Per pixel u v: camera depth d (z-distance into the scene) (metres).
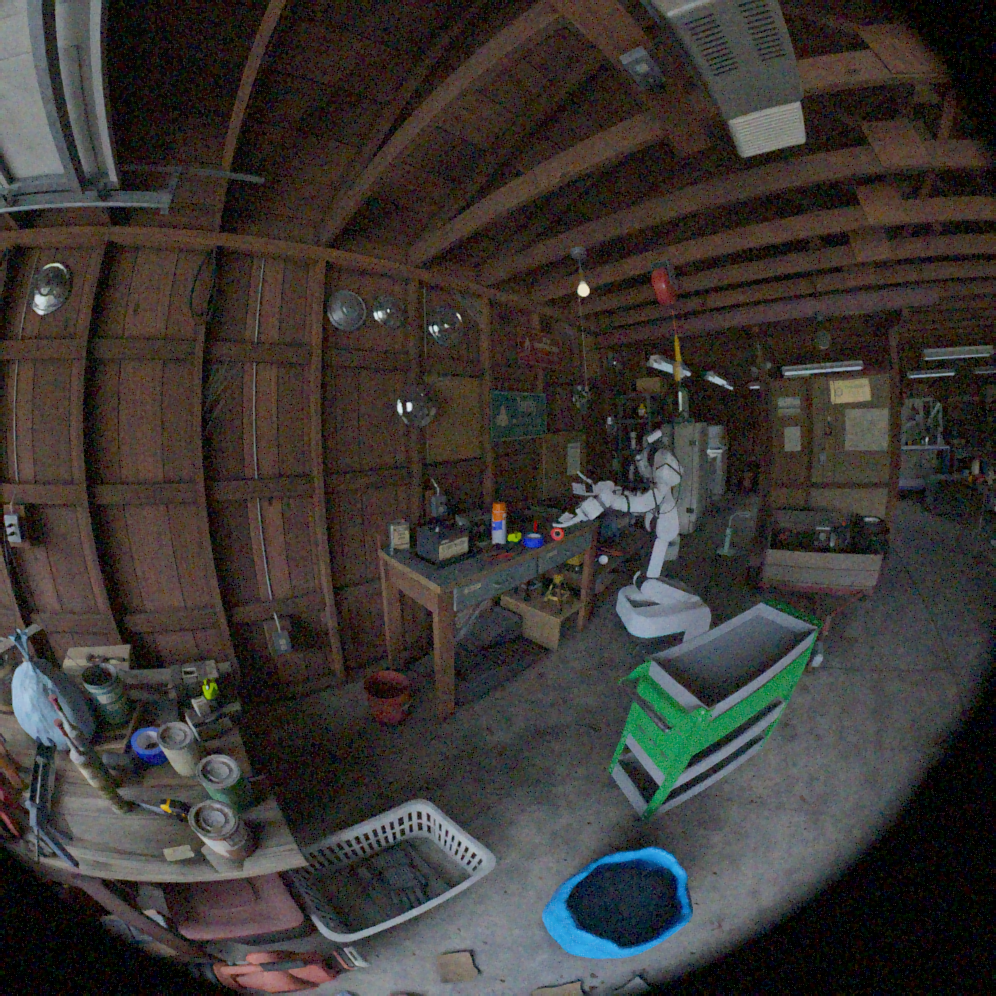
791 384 2.746
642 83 0.593
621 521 2.925
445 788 0.937
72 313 1.038
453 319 2.354
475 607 2.438
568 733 1.210
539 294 2.806
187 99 0.825
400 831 0.686
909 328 1.576
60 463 0.999
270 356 1.644
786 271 1.569
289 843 0.295
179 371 1.403
